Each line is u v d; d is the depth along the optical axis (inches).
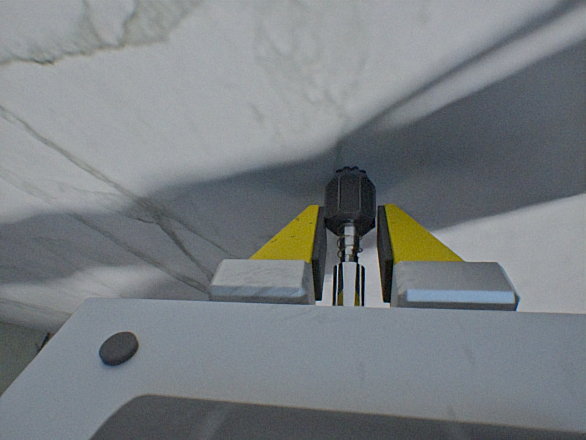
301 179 4.85
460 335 2.17
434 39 3.03
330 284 7.88
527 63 3.12
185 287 9.07
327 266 7.10
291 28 3.08
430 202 4.97
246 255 7.07
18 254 8.37
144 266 8.15
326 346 2.21
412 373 1.99
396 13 2.88
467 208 5.00
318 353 2.17
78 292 10.48
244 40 3.22
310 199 5.22
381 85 3.47
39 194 5.92
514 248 5.78
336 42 3.15
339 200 4.11
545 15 2.78
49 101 4.11
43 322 14.66
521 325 2.19
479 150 4.05
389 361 2.07
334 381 2.00
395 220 3.88
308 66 3.38
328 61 3.31
